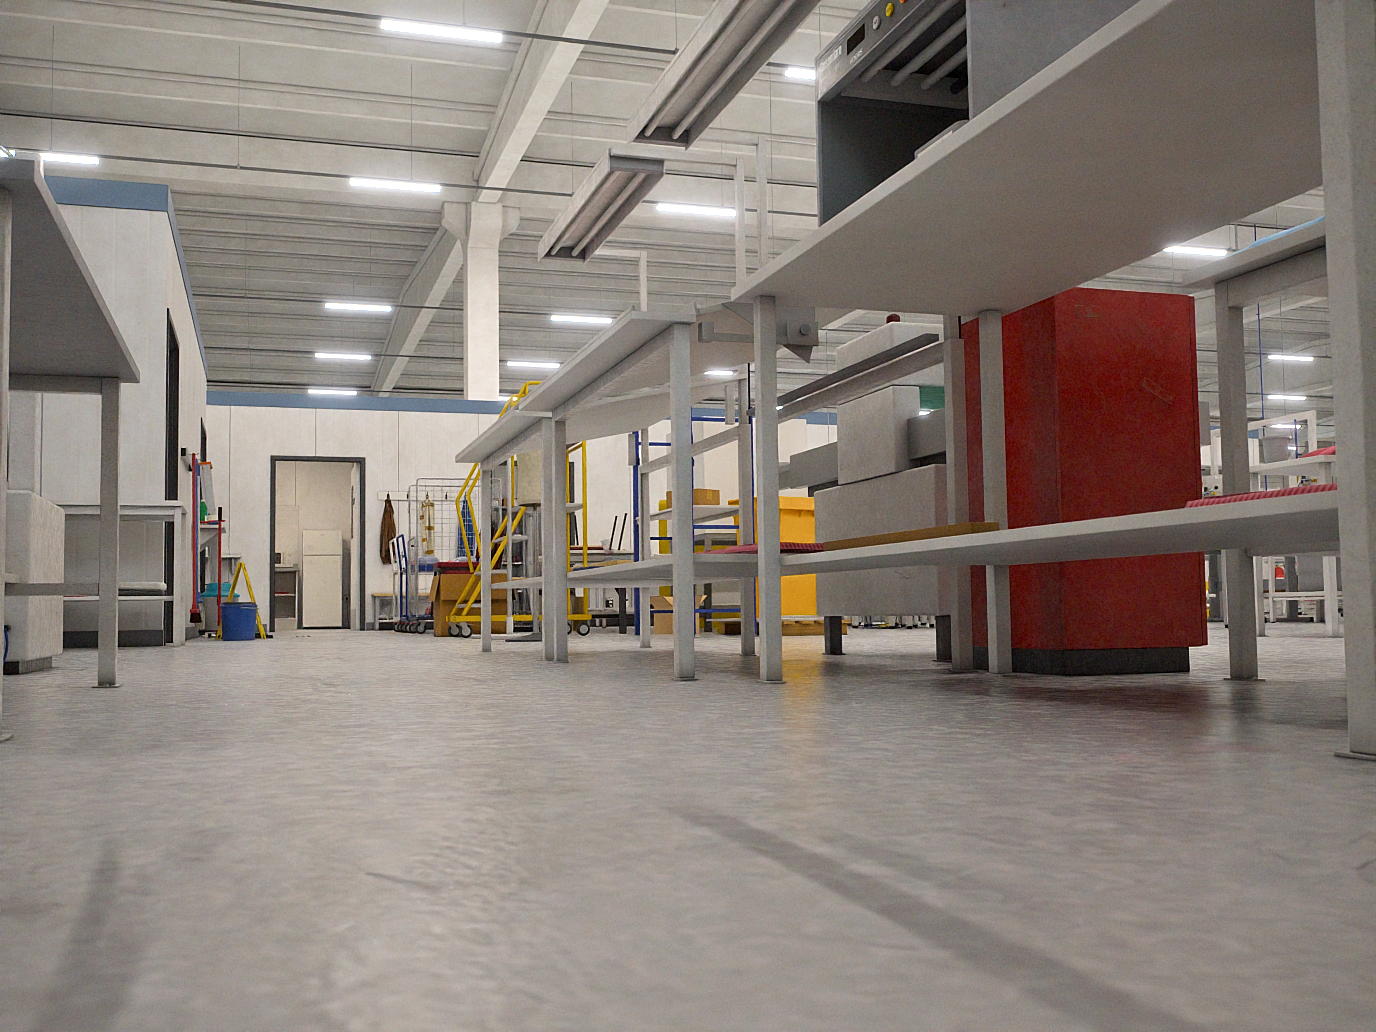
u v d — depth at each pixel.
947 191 2.251
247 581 10.419
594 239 5.892
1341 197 1.363
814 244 2.571
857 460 4.483
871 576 4.397
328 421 16.254
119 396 3.211
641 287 6.182
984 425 3.147
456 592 10.330
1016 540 2.021
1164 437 3.183
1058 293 2.991
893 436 4.229
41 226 1.978
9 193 1.824
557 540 4.416
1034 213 2.383
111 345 2.838
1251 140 2.024
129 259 8.253
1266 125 1.962
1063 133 1.983
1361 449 1.336
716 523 11.324
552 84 16.075
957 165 2.120
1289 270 2.631
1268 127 1.970
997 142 2.018
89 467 8.105
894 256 2.659
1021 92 1.868
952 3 2.680
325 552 19.231
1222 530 1.803
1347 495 1.353
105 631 3.163
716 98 4.306
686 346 3.152
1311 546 2.598
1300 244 2.540
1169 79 1.786
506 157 18.612
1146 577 3.142
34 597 4.086
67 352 2.905
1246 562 2.770
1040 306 3.172
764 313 2.969
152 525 8.191
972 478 3.472
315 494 19.882
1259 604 6.655
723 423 11.402
